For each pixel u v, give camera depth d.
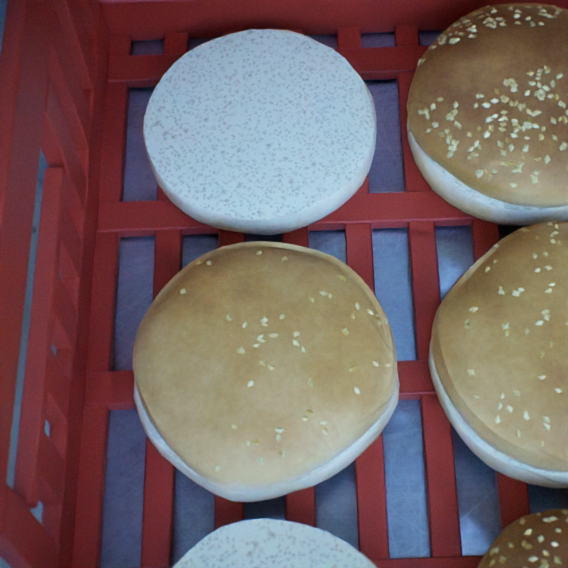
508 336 0.435
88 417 0.471
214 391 0.428
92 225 0.503
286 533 0.427
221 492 0.439
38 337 0.418
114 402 0.473
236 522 0.450
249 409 0.424
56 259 0.435
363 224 0.511
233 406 0.425
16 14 0.402
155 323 0.446
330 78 0.522
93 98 0.517
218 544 0.425
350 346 0.438
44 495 0.419
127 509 0.460
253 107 0.516
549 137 0.480
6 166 0.373
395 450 0.470
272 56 0.529
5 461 0.358
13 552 0.369
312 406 0.425
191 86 0.521
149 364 0.438
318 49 0.530
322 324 0.440
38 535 0.395
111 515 0.459
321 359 0.432
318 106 0.515
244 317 0.440
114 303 0.496
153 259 0.512
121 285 0.506
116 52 0.557
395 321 0.497
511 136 0.479
